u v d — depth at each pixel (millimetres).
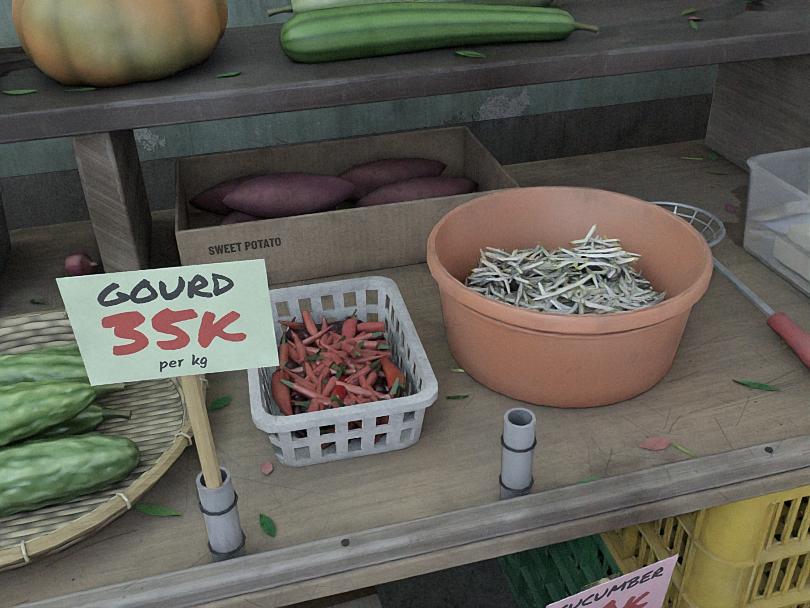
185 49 730
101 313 407
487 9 791
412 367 661
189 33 726
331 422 585
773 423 642
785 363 708
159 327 417
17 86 742
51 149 1703
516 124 1944
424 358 637
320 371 664
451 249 757
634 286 728
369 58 786
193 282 404
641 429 641
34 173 1720
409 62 770
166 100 703
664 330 635
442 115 1884
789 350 724
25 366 636
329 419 583
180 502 589
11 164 1698
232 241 812
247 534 562
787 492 624
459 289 639
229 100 716
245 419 666
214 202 939
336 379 646
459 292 638
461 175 1054
